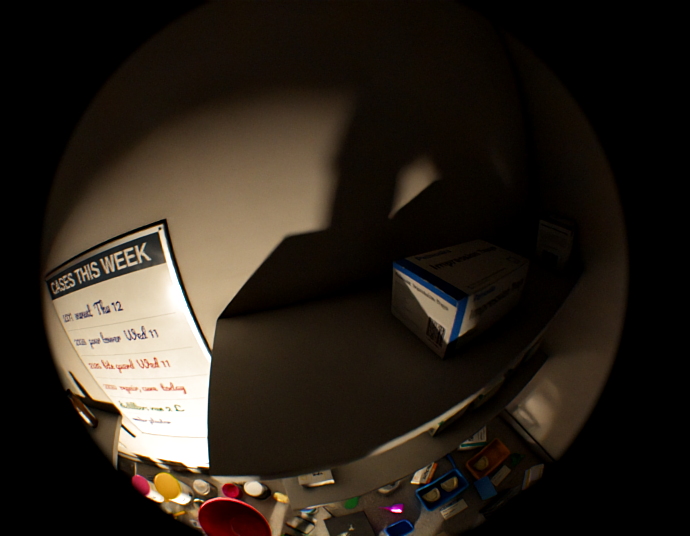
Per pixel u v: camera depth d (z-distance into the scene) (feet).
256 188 1.006
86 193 0.606
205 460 1.694
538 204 1.665
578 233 1.194
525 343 0.732
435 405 0.605
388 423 0.578
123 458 1.232
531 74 0.908
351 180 1.139
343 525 1.153
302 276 1.247
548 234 1.273
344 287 1.358
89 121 0.413
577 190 1.078
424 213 1.356
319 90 0.902
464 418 1.379
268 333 1.046
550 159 1.301
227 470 0.405
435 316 0.803
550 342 1.638
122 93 0.476
